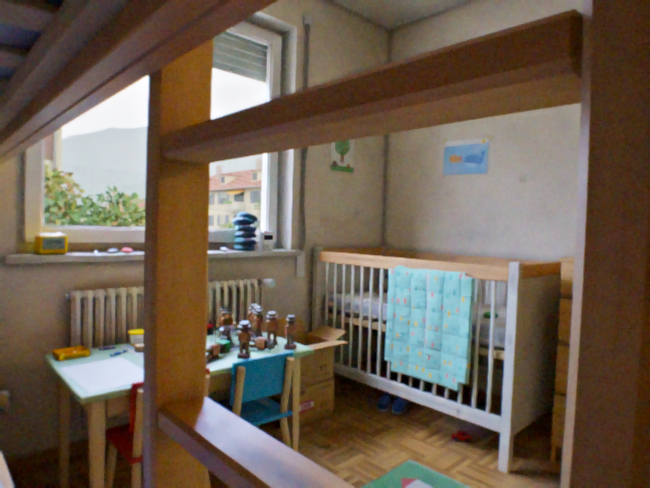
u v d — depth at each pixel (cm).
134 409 133.9
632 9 13.0
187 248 41.0
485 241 262.8
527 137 244.4
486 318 211.3
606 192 13.6
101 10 32.0
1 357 167.7
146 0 28.2
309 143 29.9
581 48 14.7
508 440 183.4
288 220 263.3
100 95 45.4
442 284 205.6
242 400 160.9
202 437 34.1
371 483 173.0
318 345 223.7
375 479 175.9
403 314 221.4
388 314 227.6
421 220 295.6
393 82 20.2
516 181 249.1
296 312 267.4
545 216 237.6
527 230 244.7
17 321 171.0
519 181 247.9
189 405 39.9
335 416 237.5
